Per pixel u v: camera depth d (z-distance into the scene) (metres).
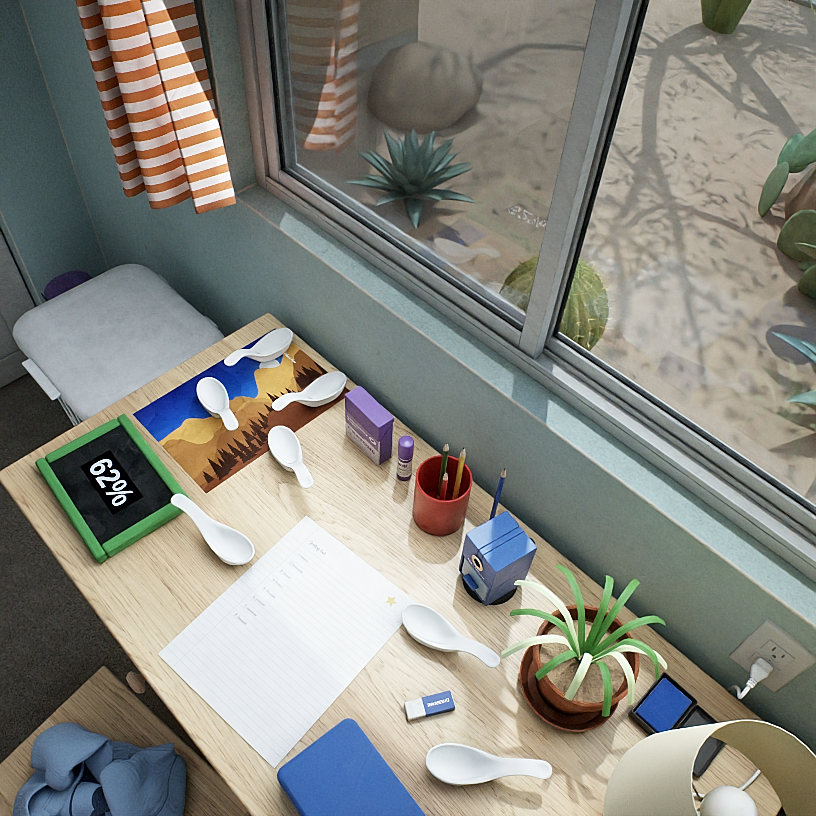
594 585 1.024
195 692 0.906
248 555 1.014
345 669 0.933
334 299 1.177
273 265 1.271
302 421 1.187
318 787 0.802
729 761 0.878
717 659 0.946
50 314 1.487
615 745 0.886
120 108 1.053
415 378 1.126
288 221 1.198
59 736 1.051
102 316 1.489
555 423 0.951
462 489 1.070
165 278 1.727
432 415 1.149
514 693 0.923
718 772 0.869
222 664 0.929
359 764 0.819
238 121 1.156
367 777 0.811
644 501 0.884
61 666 1.601
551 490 1.019
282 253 1.222
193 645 0.943
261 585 1.002
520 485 1.071
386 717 0.898
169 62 0.945
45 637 1.641
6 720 1.519
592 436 0.940
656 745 0.674
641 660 0.957
